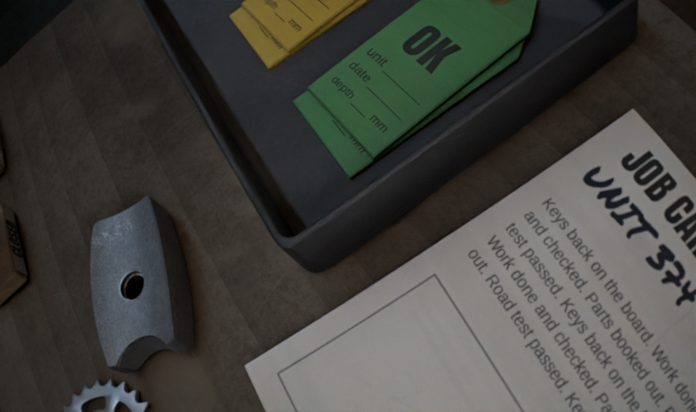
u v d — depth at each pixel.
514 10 0.307
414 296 0.267
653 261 0.237
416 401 0.247
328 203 0.300
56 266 0.348
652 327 0.227
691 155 0.253
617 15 0.257
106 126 0.383
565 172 0.267
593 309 0.239
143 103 0.379
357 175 0.300
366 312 0.271
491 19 0.308
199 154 0.345
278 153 0.322
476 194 0.281
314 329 0.275
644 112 0.269
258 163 0.323
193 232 0.324
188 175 0.341
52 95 0.420
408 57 0.315
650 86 0.273
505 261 0.260
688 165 0.252
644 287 0.235
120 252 0.312
